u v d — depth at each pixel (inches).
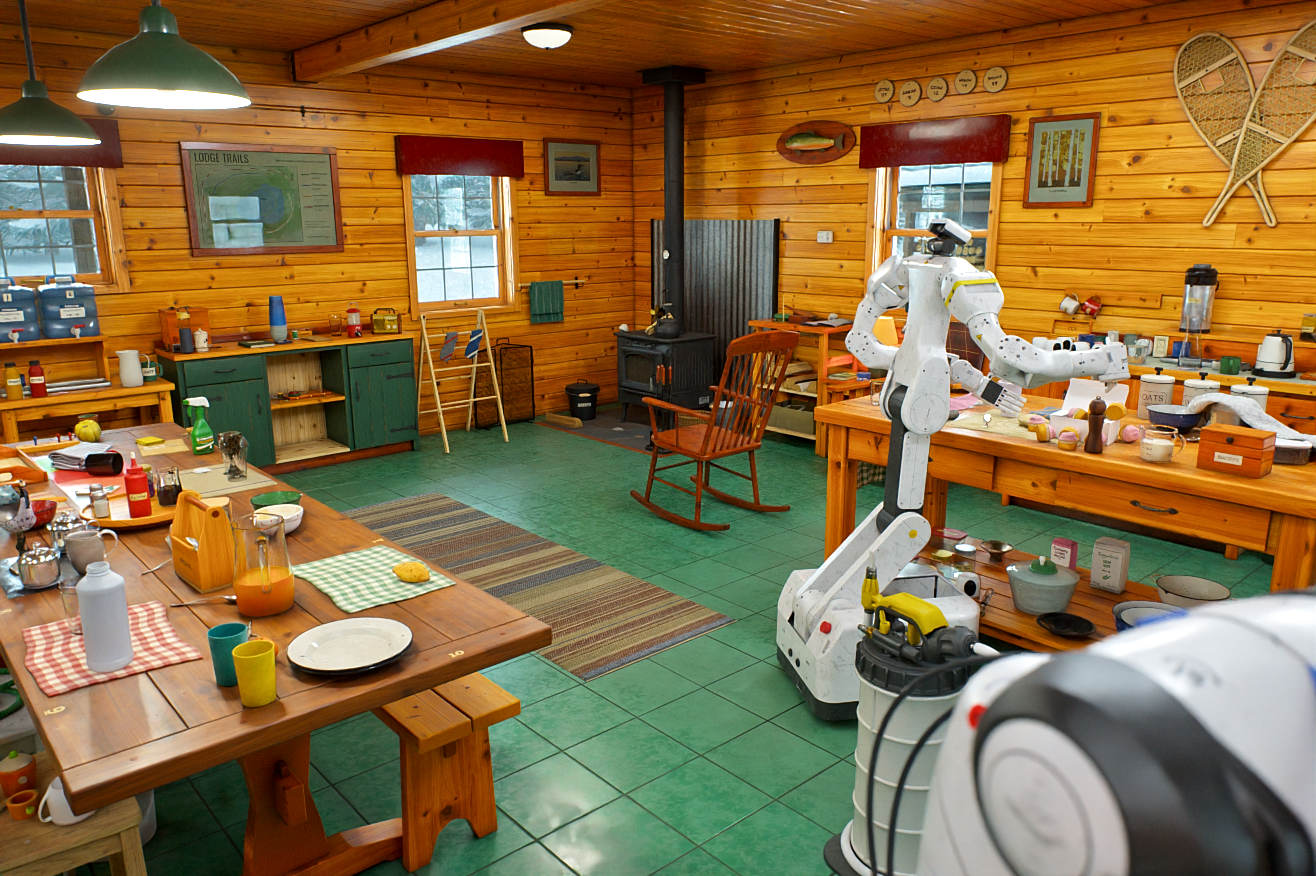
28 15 198.24
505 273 304.45
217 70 81.46
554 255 312.13
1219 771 12.44
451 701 96.30
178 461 143.00
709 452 200.31
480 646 80.97
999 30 223.79
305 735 90.95
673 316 295.71
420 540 196.45
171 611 88.63
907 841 92.27
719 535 198.87
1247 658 14.05
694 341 288.85
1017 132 223.62
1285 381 171.66
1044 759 13.44
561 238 312.98
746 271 293.27
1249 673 13.79
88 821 77.24
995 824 14.45
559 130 305.27
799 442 278.90
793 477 242.03
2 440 216.41
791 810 107.20
